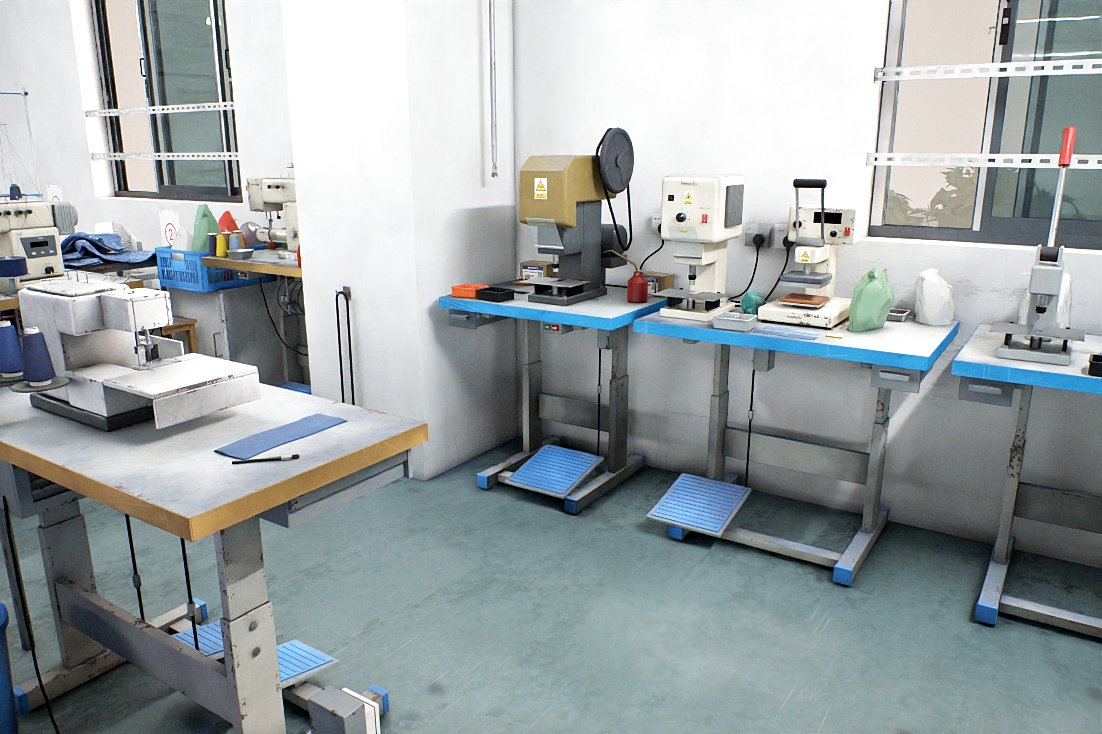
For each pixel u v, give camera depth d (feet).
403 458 5.511
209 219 13.379
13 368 5.450
